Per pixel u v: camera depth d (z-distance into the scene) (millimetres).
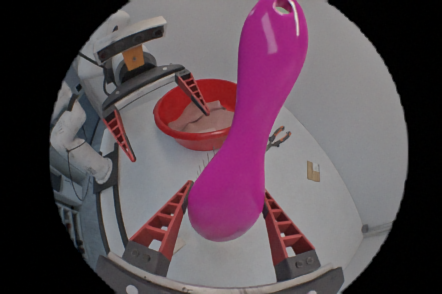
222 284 220
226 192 70
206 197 75
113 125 93
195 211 86
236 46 583
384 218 156
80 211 719
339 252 243
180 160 438
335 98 365
